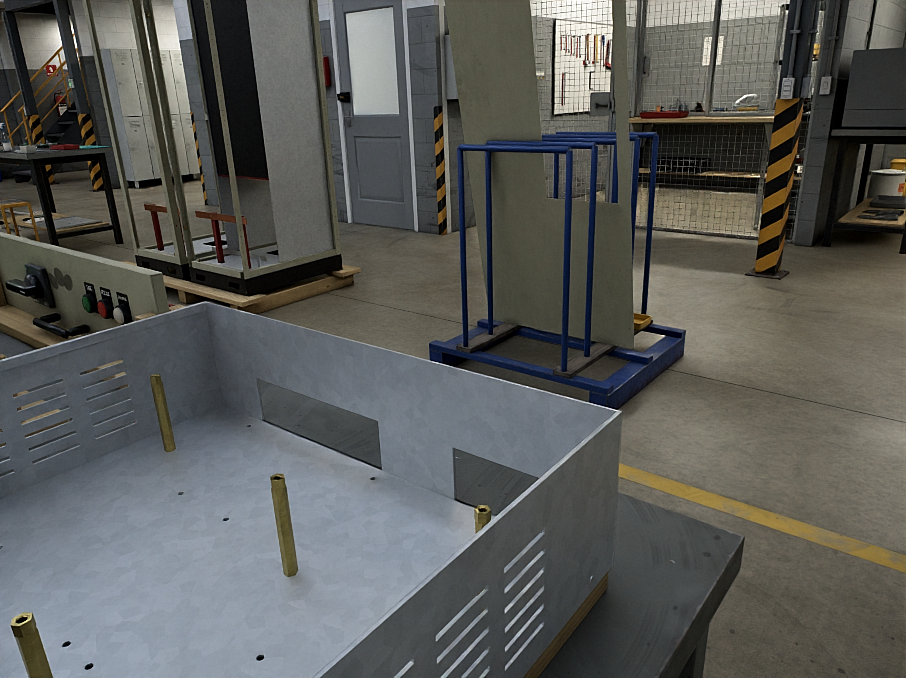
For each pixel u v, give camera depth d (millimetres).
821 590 1687
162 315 713
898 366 2966
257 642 446
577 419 486
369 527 561
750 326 3516
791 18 3901
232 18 3741
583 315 2944
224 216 4039
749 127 7860
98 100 9802
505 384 518
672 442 2408
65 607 484
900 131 4586
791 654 1502
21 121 12244
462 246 2802
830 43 4653
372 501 596
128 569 521
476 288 4375
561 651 455
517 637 398
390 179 6279
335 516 577
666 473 2218
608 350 2879
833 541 1862
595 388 2584
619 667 441
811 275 4384
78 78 9539
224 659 434
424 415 585
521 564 383
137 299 903
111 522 580
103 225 6087
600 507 465
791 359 3083
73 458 668
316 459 669
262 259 4044
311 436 757
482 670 369
